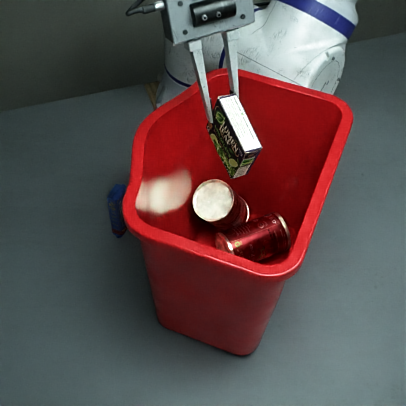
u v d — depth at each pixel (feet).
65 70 5.477
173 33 2.462
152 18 5.380
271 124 3.400
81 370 3.287
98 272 3.669
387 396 3.247
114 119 4.479
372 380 3.300
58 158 4.226
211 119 2.731
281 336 3.444
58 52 5.316
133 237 3.834
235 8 2.469
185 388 3.242
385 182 4.177
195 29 2.488
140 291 3.597
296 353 3.384
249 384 3.266
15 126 4.405
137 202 2.757
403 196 4.105
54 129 4.398
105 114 4.508
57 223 3.884
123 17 5.275
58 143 4.314
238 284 2.693
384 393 3.257
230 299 2.823
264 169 3.646
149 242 2.614
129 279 3.645
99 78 5.666
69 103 4.570
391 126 4.517
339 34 3.571
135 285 3.621
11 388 3.215
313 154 3.425
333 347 3.412
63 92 5.647
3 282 3.608
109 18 5.237
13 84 5.404
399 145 4.399
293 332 3.462
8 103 5.534
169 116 3.102
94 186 4.081
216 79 3.260
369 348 3.415
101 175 4.142
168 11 2.418
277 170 3.614
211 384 3.260
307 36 3.518
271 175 3.657
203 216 3.519
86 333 3.421
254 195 3.815
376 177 4.203
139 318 3.488
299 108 3.255
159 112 3.058
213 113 2.740
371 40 5.152
